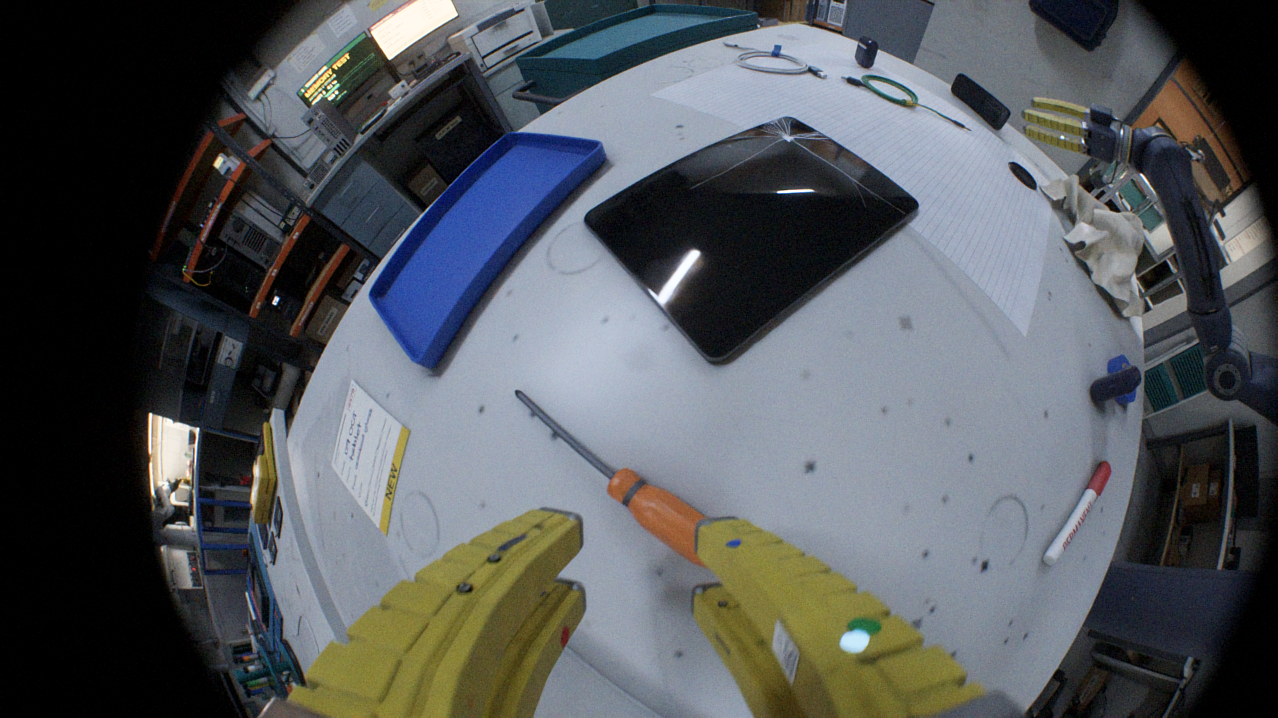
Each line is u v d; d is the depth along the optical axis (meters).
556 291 0.211
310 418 0.198
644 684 0.143
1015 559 0.148
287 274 0.673
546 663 0.062
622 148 0.253
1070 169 0.607
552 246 0.223
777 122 0.247
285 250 0.521
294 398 0.988
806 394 0.186
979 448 0.172
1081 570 0.133
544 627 0.072
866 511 0.167
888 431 0.178
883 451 0.175
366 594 0.149
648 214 0.216
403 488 0.177
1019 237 0.219
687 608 0.157
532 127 0.284
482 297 0.215
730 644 0.077
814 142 0.237
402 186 1.203
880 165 0.239
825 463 0.175
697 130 0.256
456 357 0.203
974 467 0.169
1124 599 0.153
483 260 0.222
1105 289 0.205
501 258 0.210
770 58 0.316
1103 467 0.146
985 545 0.154
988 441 0.172
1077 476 0.157
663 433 0.183
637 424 0.185
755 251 0.203
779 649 0.052
